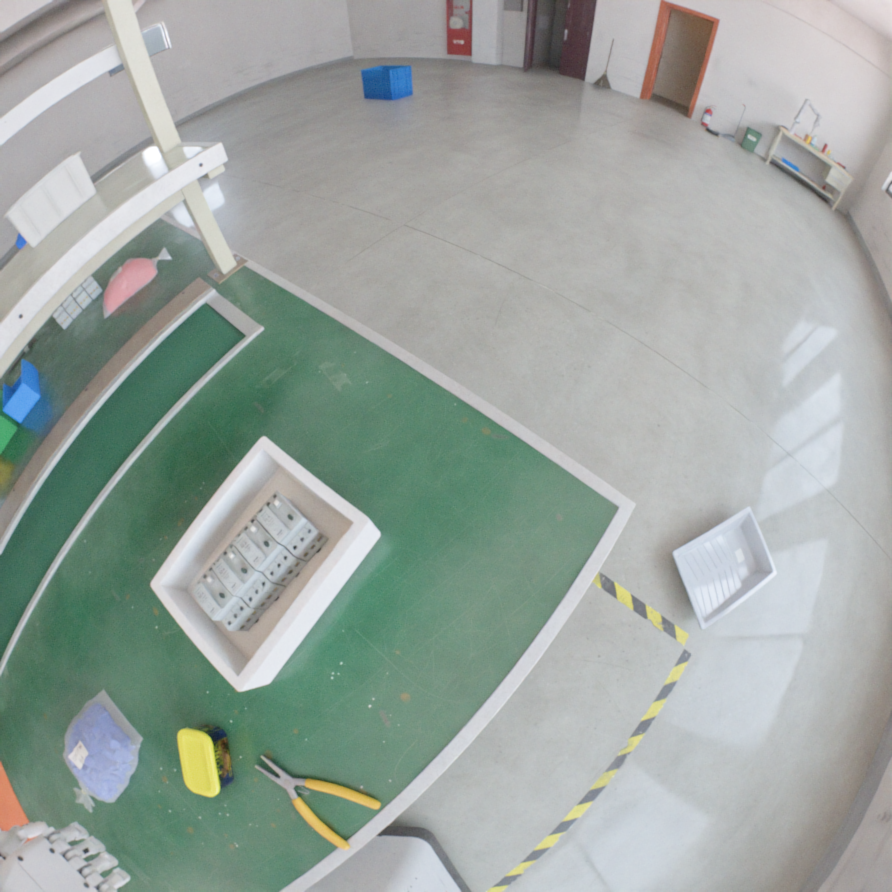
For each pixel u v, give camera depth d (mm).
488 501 492
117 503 489
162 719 342
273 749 344
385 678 394
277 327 641
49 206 324
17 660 328
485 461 517
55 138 2858
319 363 598
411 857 600
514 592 440
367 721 369
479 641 414
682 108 4720
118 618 404
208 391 582
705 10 2239
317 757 343
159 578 369
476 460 518
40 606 390
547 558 457
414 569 455
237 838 269
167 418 554
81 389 607
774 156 3493
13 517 454
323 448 530
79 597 410
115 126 3842
